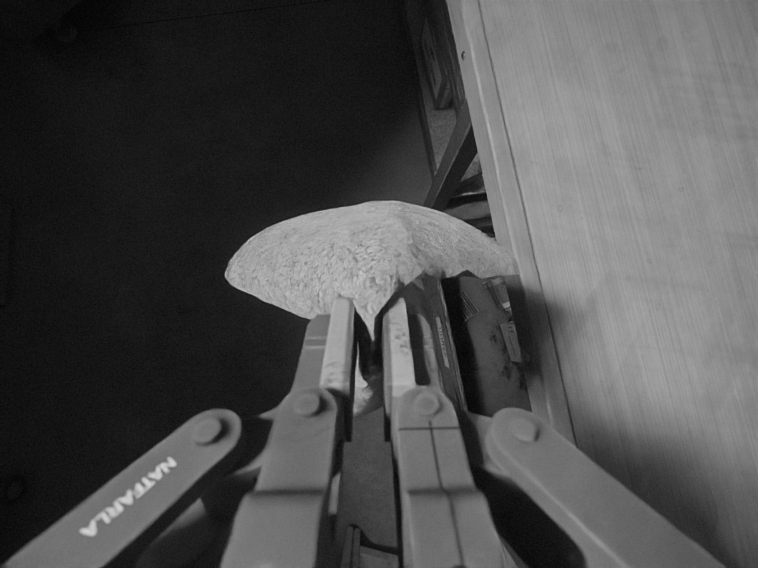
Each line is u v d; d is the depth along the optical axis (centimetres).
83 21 129.6
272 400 115.9
